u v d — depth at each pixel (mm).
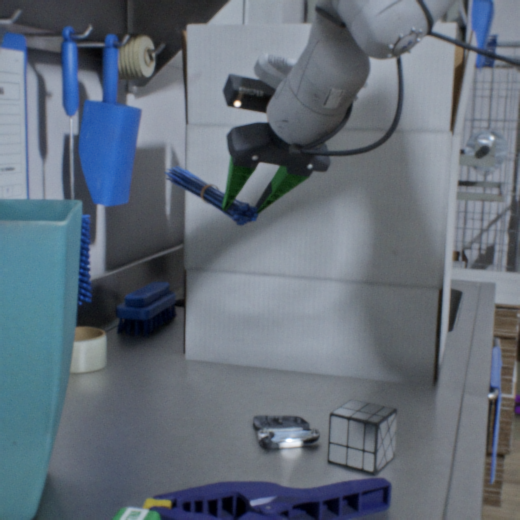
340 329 1194
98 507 781
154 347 1332
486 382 1181
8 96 1084
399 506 799
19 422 704
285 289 1207
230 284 1230
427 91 1104
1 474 720
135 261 1579
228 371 1215
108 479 842
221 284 1234
